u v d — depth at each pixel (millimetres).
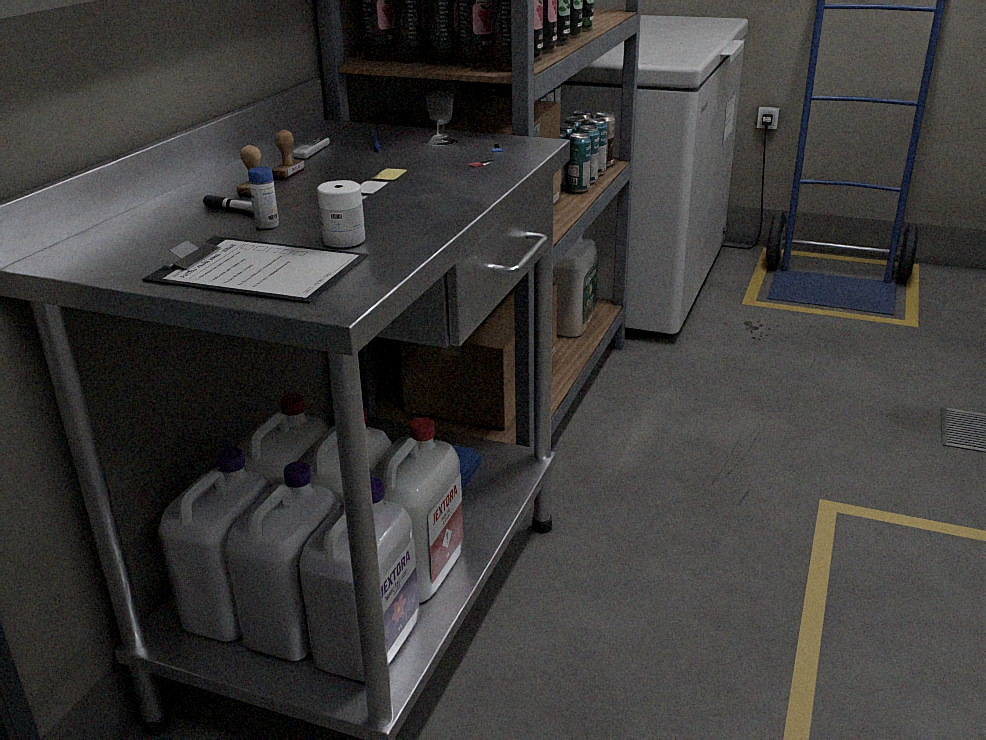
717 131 3117
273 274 1259
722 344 3037
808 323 3159
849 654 1871
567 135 2509
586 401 2740
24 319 1377
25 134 1330
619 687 1807
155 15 1527
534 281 1934
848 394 2749
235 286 1226
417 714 1759
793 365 2907
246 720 1755
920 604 1990
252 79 1787
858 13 3295
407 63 1991
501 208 1534
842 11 3309
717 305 3295
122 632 1619
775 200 3680
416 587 1647
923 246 3562
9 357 1363
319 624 1532
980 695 1778
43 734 1546
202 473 1831
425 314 1473
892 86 3358
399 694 1542
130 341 1589
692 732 1713
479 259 1506
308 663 1604
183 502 1545
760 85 3512
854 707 1757
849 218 3612
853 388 2778
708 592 2031
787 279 3461
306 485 1608
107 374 1551
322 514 1589
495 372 2260
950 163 3403
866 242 3629
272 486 1638
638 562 2120
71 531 1531
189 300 1198
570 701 1779
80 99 1411
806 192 3625
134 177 1506
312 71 1970
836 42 3359
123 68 1481
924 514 2254
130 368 1599
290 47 1884
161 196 1564
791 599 2009
